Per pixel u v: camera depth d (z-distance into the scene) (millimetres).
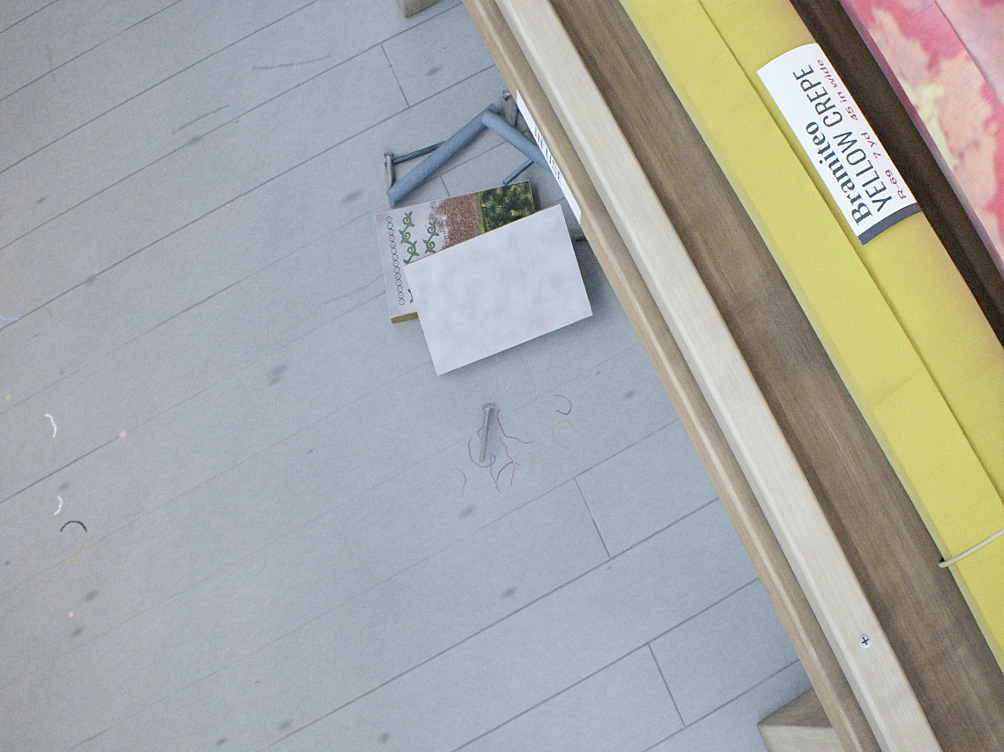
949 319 586
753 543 655
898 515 652
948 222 692
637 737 1065
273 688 1086
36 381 1165
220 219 1198
